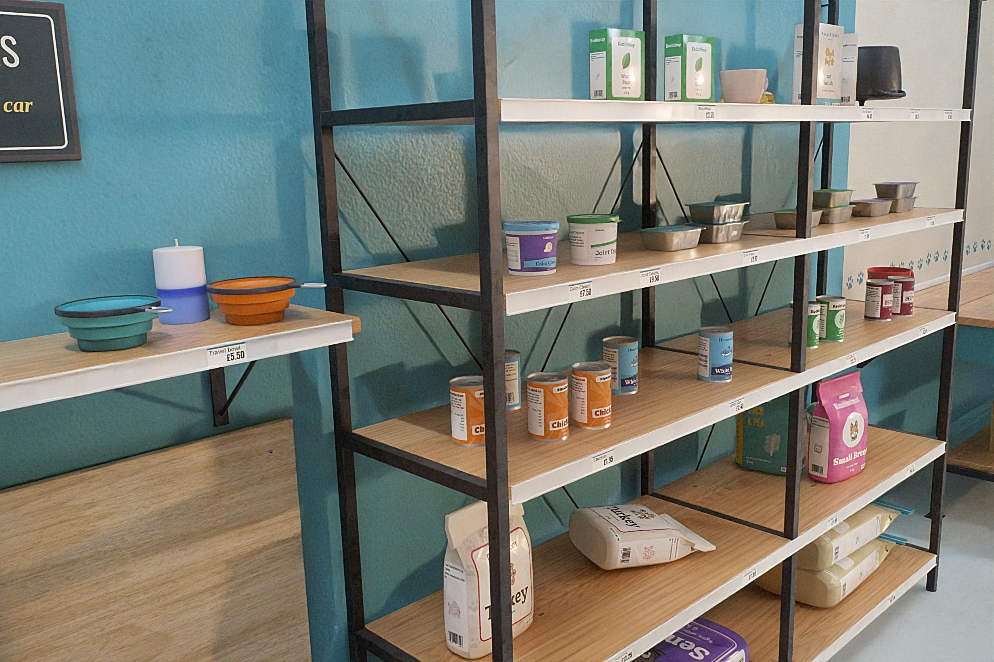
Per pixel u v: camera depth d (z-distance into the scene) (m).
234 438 1.519
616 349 1.845
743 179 2.596
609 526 1.930
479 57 1.241
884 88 2.455
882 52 2.445
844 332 2.398
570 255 1.752
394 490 1.828
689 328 2.499
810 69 1.870
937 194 3.762
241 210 1.515
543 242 1.480
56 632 1.351
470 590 1.595
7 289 1.278
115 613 1.412
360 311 1.713
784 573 2.113
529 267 1.487
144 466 1.415
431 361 1.853
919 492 3.612
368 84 1.659
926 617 2.674
